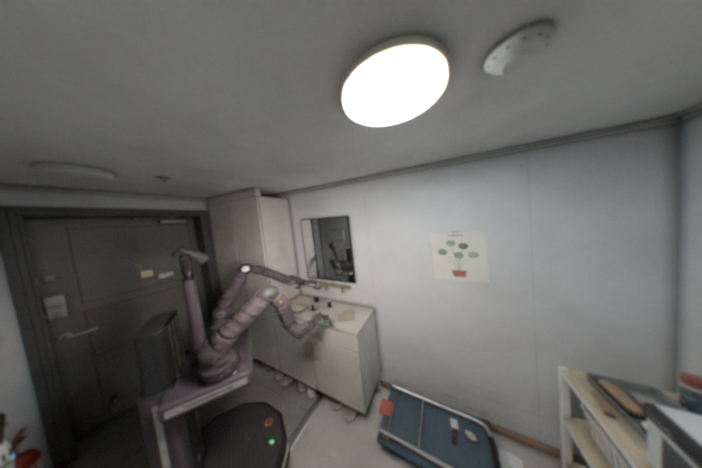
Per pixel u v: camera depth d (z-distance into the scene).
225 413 1.163
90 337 1.290
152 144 0.666
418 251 1.235
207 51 0.334
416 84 0.407
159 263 1.630
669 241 0.747
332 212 1.541
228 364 0.758
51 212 1.108
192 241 1.857
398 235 1.289
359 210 1.416
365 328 1.264
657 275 0.771
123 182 1.113
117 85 0.396
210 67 0.367
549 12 0.305
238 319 0.752
